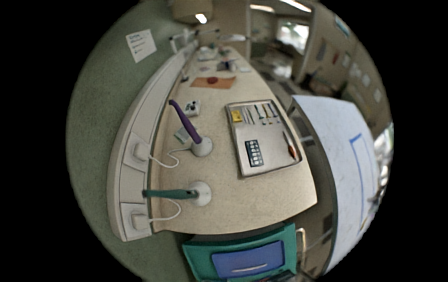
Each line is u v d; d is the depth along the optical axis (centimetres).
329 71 146.9
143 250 8.1
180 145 38.4
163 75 32.8
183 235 32.3
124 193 11.4
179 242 26.4
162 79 32.5
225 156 35.4
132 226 8.5
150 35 19.0
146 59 24.0
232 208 26.9
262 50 290.5
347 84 134.8
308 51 117.0
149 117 25.7
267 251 20.4
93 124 7.2
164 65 35.4
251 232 31.6
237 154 33.5
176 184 31.0
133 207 11.8
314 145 127.6
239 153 35.2
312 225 70.6
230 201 28.1
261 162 32.8
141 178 18.6
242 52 140.1
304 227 72.7
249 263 17.8
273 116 42.7
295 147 34.6
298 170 30.9
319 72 161.1
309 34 80.1
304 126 145.7
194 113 43.2
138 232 9.0
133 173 16.2
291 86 205.5
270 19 294.0
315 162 114.6
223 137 39.1
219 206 27.4
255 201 27.5
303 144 130.1
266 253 19.9
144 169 19.8
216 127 41.5
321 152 34.7
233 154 35.6
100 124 9.6
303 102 45.8
